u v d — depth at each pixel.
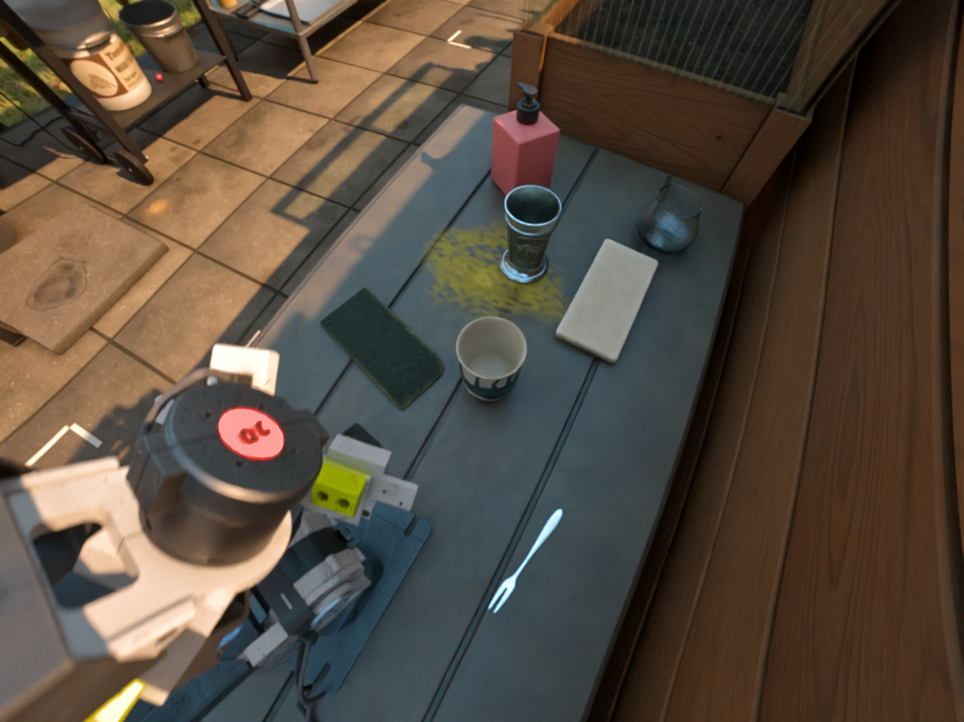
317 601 0.307
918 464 0.282
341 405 0.559
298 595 0.293
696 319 0.622
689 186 0.749
